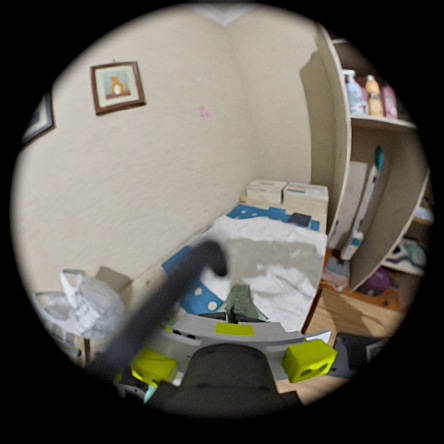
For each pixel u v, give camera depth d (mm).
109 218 366
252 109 867
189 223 683
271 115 797
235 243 562
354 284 527
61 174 181
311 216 566
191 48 316
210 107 586
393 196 277
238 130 814
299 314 223
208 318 84
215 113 625
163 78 333
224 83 591
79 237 268
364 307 130
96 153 273
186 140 549
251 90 744
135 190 433
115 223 388
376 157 333
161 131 444
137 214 459
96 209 319
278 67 467
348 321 132
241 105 772
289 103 634
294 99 587
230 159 820
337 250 909
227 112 691
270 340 52
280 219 640
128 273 447
